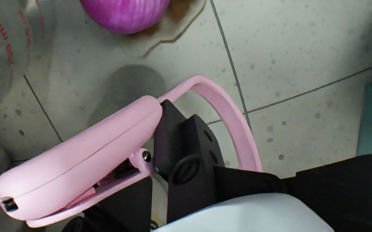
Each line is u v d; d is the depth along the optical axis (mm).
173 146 85
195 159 73
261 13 218
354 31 199
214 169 69
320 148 235
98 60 268
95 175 71
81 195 70
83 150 72
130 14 186
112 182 90
